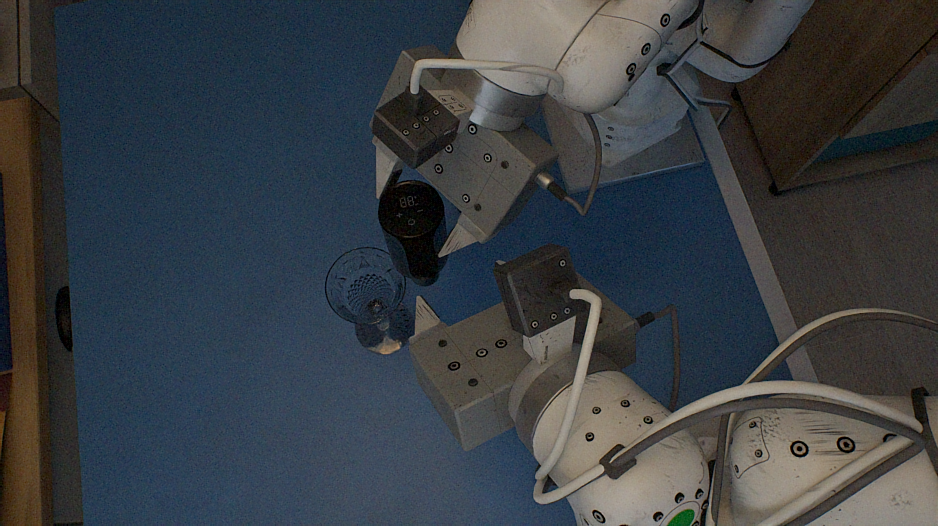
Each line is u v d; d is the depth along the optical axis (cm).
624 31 44.4
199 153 100.0
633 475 36.7
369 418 87.9
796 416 35.7
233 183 98.4
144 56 105.2
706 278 93.6
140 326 91.9
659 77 85.3
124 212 97.1
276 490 85.2
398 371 89.8
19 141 102.3
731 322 91.7
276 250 95.2
